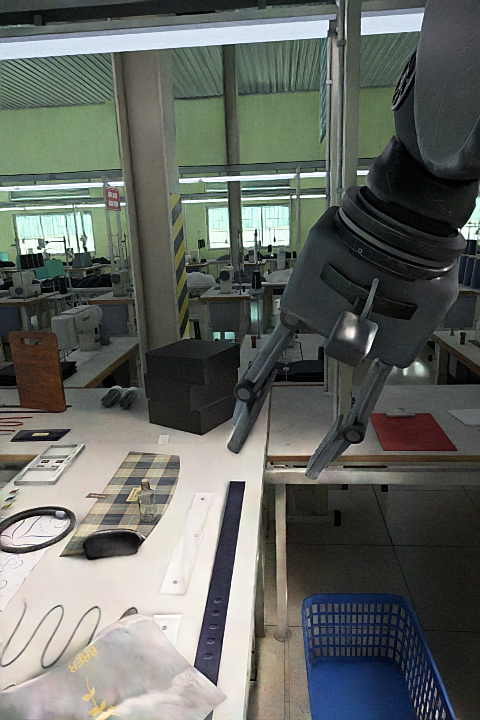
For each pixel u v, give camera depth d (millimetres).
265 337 3222
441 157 213
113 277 5414
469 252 5104
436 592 1984
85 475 1368
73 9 1566
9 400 2171
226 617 849
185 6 1575
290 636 1797
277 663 1688
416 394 2057
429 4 220
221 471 1362
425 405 1931
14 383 2384
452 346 2815
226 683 727
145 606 882
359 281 338
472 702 1527
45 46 1596
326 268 339
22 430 1816
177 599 896
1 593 926
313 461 464
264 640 1784
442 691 1289
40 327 6537
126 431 1786
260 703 1549
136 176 2244
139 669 733
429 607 1908
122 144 2103
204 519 1138
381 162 314
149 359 1766
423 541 2302
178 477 1334
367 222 310
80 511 1191
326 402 2003
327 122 1824
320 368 2325
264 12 1512
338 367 1669
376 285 316
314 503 2651
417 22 1504
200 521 1131
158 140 2195
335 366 1664
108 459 1459
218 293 5512
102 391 2247
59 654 788
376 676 1623
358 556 2215
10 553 1042
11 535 1105
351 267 335
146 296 2393
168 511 1177
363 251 317
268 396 2099
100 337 3157
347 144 1463
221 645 790
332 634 1665
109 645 733
